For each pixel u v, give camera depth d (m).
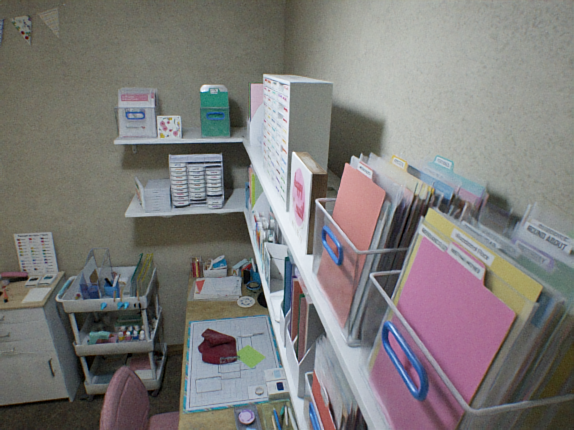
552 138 0.490
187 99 2.143
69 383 2.369
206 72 2.106
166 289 2.601
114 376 1.583
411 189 0.544
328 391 0.693
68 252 2.356
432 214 0.405
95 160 2.172
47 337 2.159
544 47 0.494
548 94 0.492
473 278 0.327
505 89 0.564
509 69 0.554
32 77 1.943
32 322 2.101
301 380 0.907
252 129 1.732
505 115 0.568
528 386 0.301
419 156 0.814
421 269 0.402
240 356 1.849
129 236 2.396
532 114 0.519
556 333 0.291
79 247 2.358
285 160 0.993
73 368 2.450
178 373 2.656
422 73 0.783
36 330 2.126
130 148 2.185
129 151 2.191
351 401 0.609
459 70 0.666
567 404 0.346
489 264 0.319
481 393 0.308
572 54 0.456
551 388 0.311
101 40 1.941
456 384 0.330
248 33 2.070
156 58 2.027
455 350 0.337
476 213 0.524
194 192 2.038
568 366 0.299
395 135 0.915
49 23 1.860
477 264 0.325
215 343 1.837
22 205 2.187
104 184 2.236
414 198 0.506
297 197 0.856
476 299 0.321
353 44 1.140
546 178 0.503
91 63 1.973
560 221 0.485
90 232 2.334
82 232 2.324
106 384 2.345
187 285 2.622
